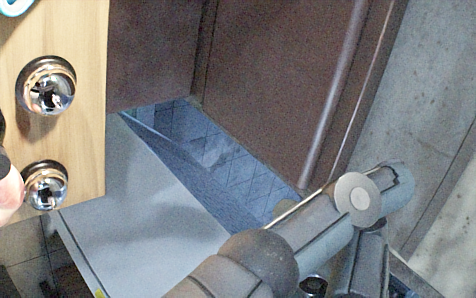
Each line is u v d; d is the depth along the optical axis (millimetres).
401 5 584
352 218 127
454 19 541
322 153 764
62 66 480
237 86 854
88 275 1189
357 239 144
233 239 119
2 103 470
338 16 611
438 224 655
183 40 934
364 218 129
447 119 597
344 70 643
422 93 622
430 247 677
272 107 787
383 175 144
